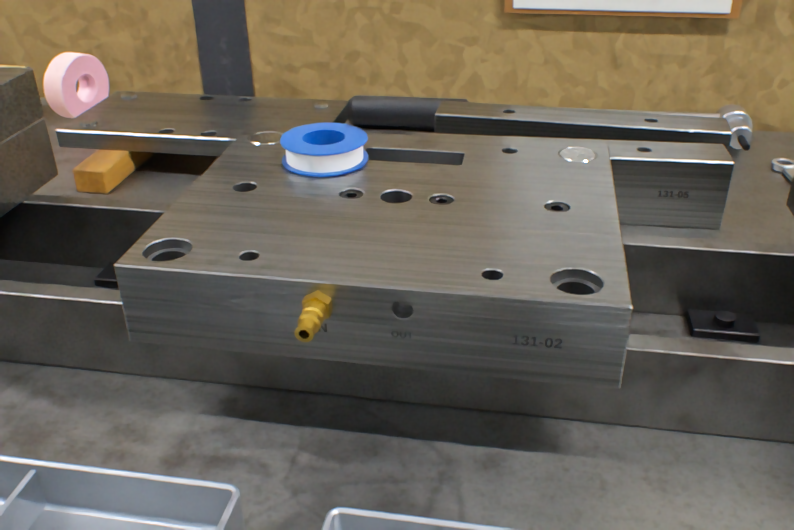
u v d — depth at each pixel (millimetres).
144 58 914
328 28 860
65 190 697
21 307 456
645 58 818
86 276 567
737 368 393
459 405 435
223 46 889
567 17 811
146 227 552
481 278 371
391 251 394
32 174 568
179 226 421
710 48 802
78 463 403
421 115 801
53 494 370
